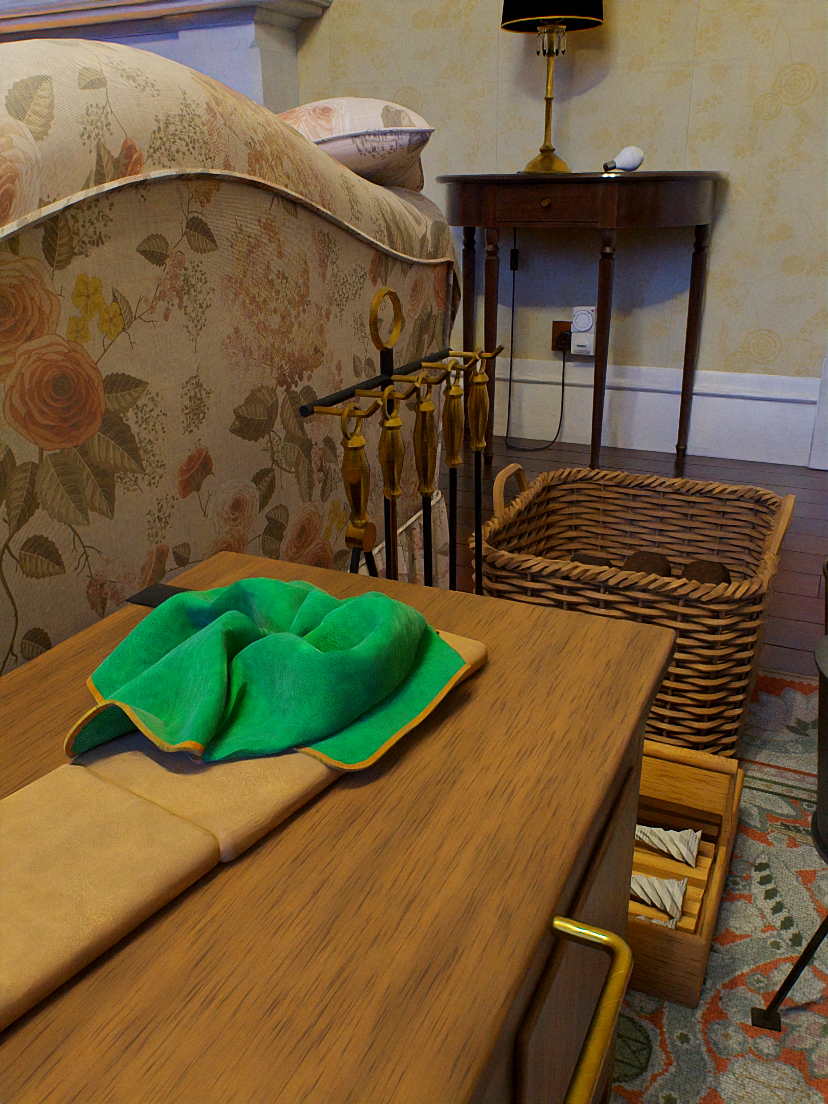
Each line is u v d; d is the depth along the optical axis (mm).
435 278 1446
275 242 997
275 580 569
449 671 543
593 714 540
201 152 850
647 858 1048
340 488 1259
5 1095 319
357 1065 328
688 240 2518
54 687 579
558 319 2743
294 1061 329
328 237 1105
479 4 2535
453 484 1036
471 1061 329
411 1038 338
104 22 2772
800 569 1896
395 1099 315
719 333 2566
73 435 755
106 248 758
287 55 2758
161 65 836
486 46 2565
